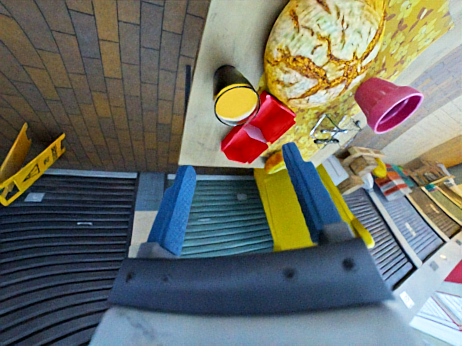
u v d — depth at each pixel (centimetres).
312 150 64.7
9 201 89.5
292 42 24.0
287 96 33.2
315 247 5.3
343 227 6.4
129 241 136.3
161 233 9.0
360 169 238.0
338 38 22.9
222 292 5.0
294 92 31.9
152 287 5.7
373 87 36.9
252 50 29.7
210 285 5.3
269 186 176.5
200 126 43.1
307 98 33.4
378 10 21.0
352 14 20.6
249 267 5.5
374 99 36.0
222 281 5.3
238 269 5.5
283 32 23.7
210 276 5.6
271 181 178.1
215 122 43.0
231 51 29.2
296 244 134.5
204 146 50.0
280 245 141.1
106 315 5.1
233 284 5.1
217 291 5.1
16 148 93.2
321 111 47.0
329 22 21.2
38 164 100.6
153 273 6.1
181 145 47.7
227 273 5.5
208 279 5.5
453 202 540.7
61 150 126.7
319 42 23.4
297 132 53.2
